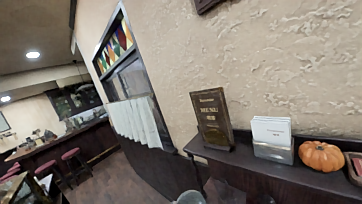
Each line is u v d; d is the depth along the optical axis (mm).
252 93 415
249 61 385
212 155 436
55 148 2464
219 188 623
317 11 249
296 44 296
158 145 961
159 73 710
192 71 549
